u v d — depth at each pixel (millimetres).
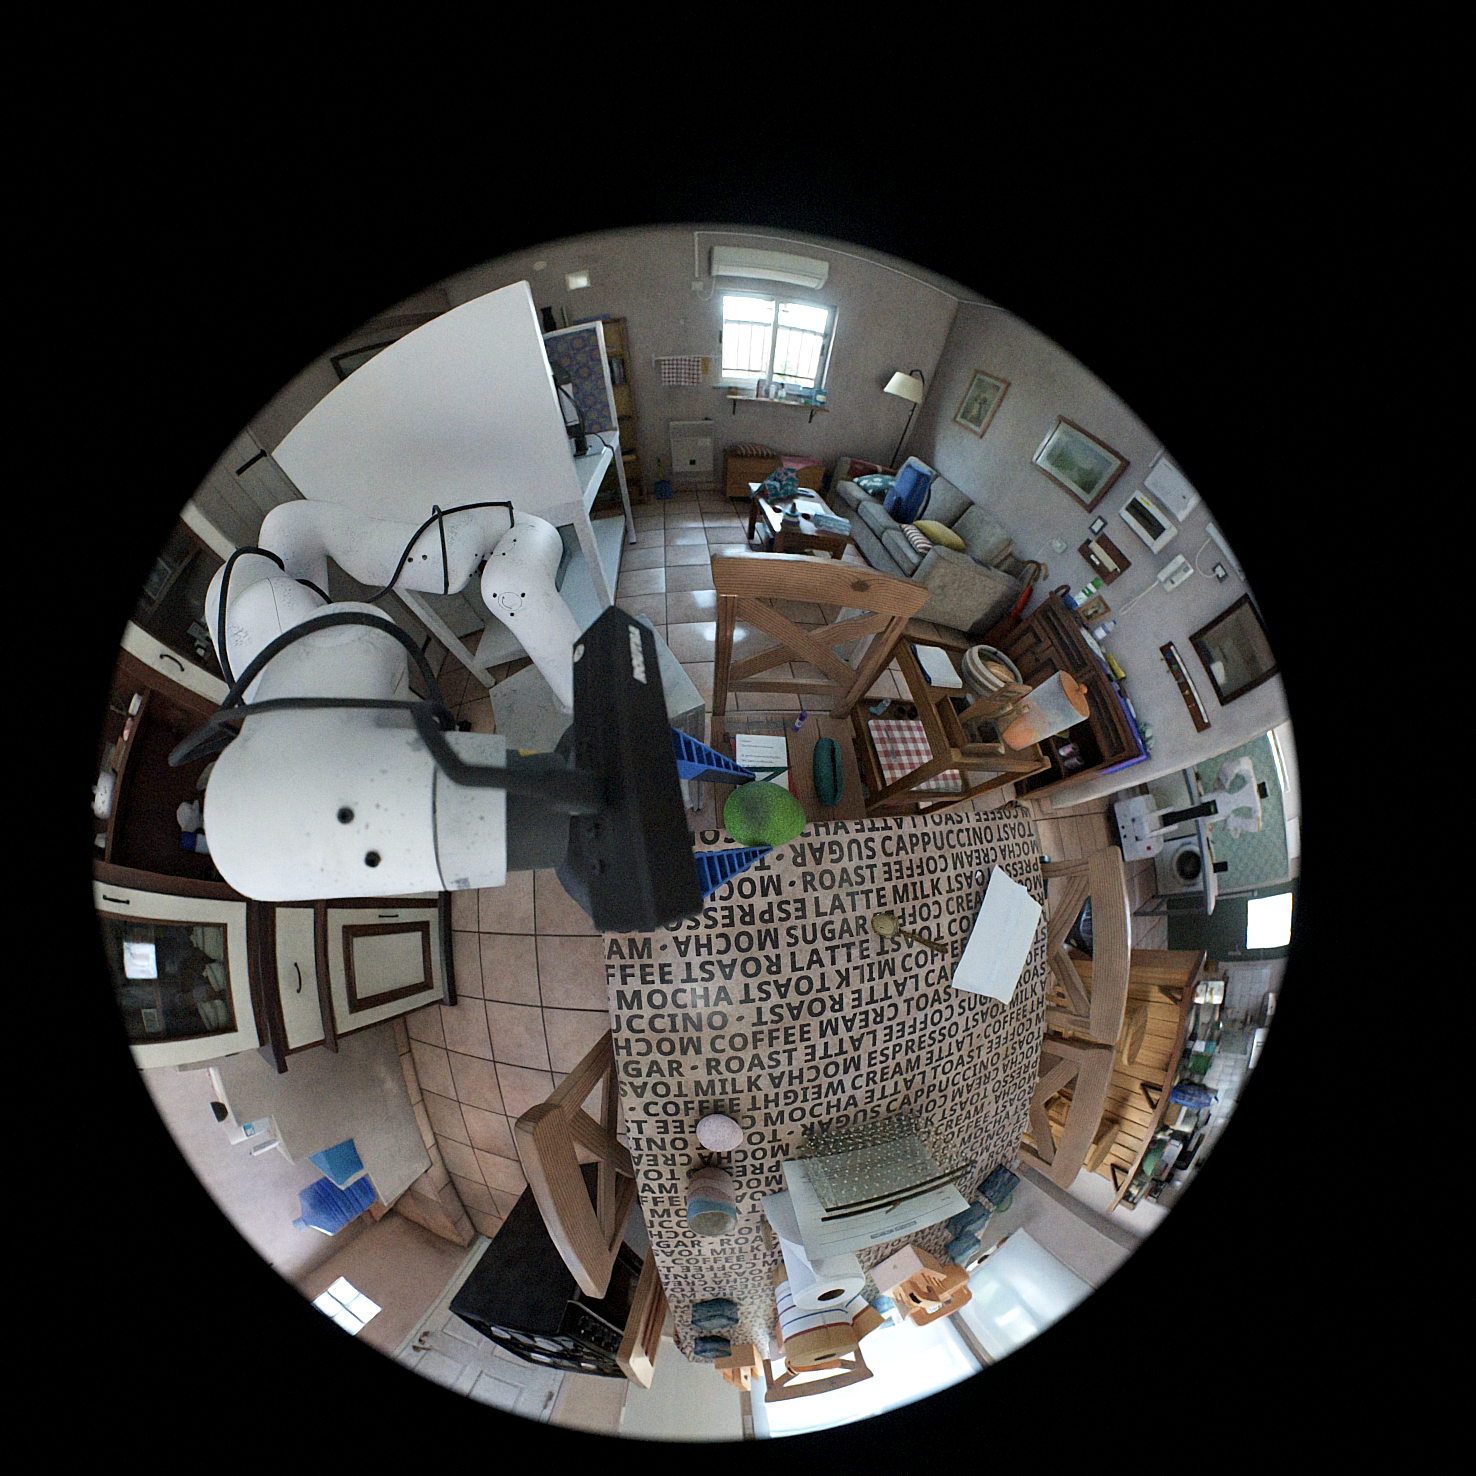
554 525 665
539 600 283
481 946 1151
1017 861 432
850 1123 348
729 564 410
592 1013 1097
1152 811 841
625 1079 375
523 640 342
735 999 404
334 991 516
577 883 134
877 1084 362
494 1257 340
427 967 977
